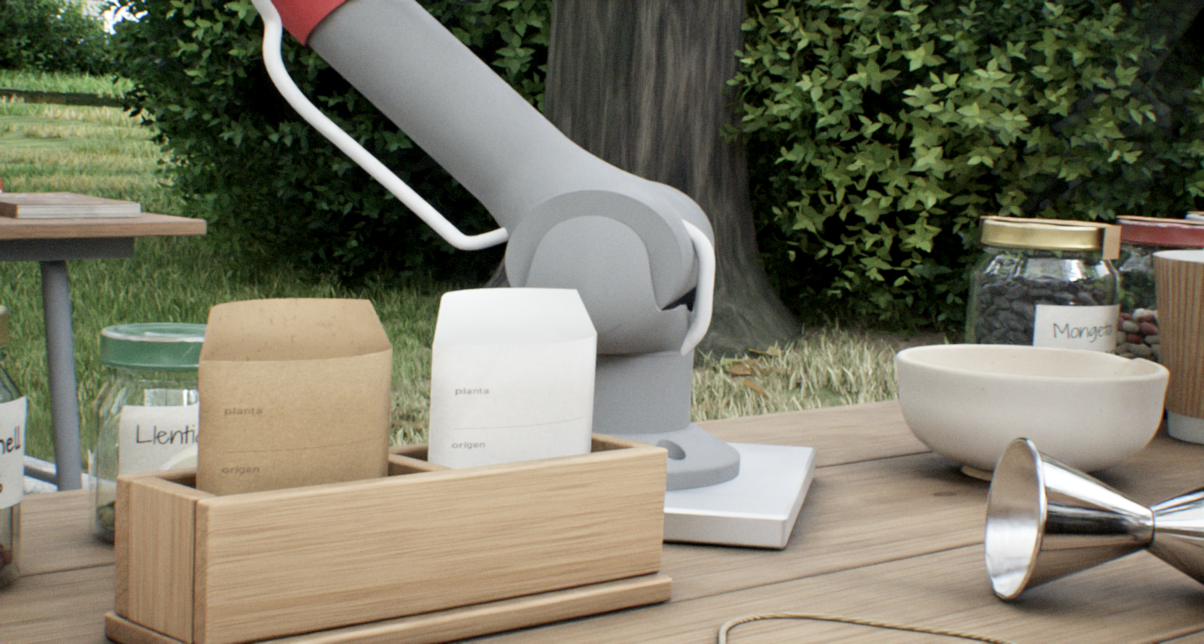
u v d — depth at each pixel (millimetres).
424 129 825
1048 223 1081
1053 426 882
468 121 818
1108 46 4454
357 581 602
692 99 4566
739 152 4698
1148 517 694
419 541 615
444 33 831
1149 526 693
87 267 6357
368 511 601
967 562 756
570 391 667
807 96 4518
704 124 4583
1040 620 674
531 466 641
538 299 681
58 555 715
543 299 682
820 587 710
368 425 618
